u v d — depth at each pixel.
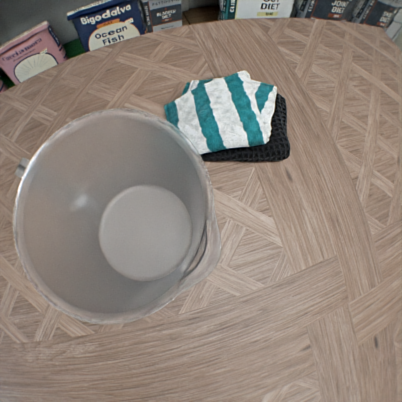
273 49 0.390
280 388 0.257
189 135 0.299
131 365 0.265
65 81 0.368
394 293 0.286
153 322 0.280
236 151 0.314
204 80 0.332
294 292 0.290
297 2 0.605
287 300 0.288
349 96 0.370
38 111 0.353
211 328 0.280
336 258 0.301
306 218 0.314
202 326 0.280
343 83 0.377
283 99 0.345
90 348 0.268
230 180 0.325
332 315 0.282
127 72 0.370
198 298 0.289
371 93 0.376
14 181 0.322
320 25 0.424
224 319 0.282
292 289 0.291
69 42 0.767
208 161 0.331
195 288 0.292
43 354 0.261
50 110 0.353
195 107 0.305
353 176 0.330
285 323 0.281
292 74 0.375
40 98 0.360
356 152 0.341
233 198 0.319
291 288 0.292
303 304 0.286
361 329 0.275
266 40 0.396
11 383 0.241
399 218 0.315
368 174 0.332
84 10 0.435
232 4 0.552
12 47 0.430
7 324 0.267
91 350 0.267
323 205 0.319
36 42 0.456
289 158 0.334
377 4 0.541
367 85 0.381
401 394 0.237
